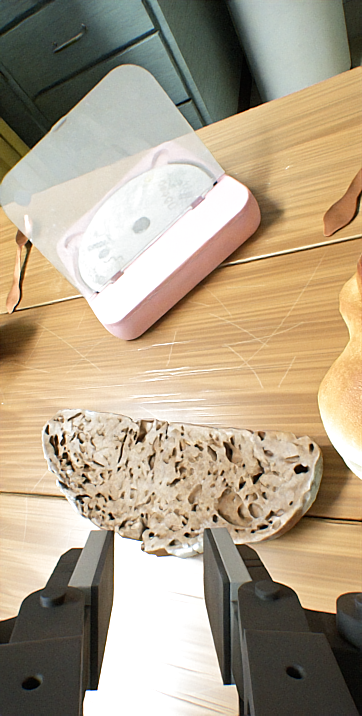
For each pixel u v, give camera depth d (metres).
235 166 0.330
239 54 1.542
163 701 0.194
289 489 0.192
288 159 0.305
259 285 0.269
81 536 0.252
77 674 0.055
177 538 0.207
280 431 0.204
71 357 0.325
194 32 1.169
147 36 1.051
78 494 0.250
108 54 1.102
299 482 0.191
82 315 0.341
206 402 0.251
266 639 0.063
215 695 0.185
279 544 0.199
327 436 0.210
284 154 0.309
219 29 1.365
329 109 0.307
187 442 0.231
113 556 0.125
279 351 0.243
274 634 0.064
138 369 0.288
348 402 0.176
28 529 0.273
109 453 0.252
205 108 1.199
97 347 0.316
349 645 0.077
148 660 0.204
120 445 0.251
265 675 0.055
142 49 1.061
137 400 0.276
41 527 0.269
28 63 1.130
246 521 0.199
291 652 0.060
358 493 0.193
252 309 0.264
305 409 0.221
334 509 0.194
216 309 0.278
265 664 0.057
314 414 0.217
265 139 0.327
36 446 0.302
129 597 0.222
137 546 0.232
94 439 0.262
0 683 0.054
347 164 0.277
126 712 0.199
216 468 0.216
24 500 0.285
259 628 0.074
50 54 1.101
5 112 1.280
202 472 0.219
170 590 0.214
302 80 1.327
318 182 0.283
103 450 0.255
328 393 0.190
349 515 0.191
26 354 0.354
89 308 0.340
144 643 0.209
